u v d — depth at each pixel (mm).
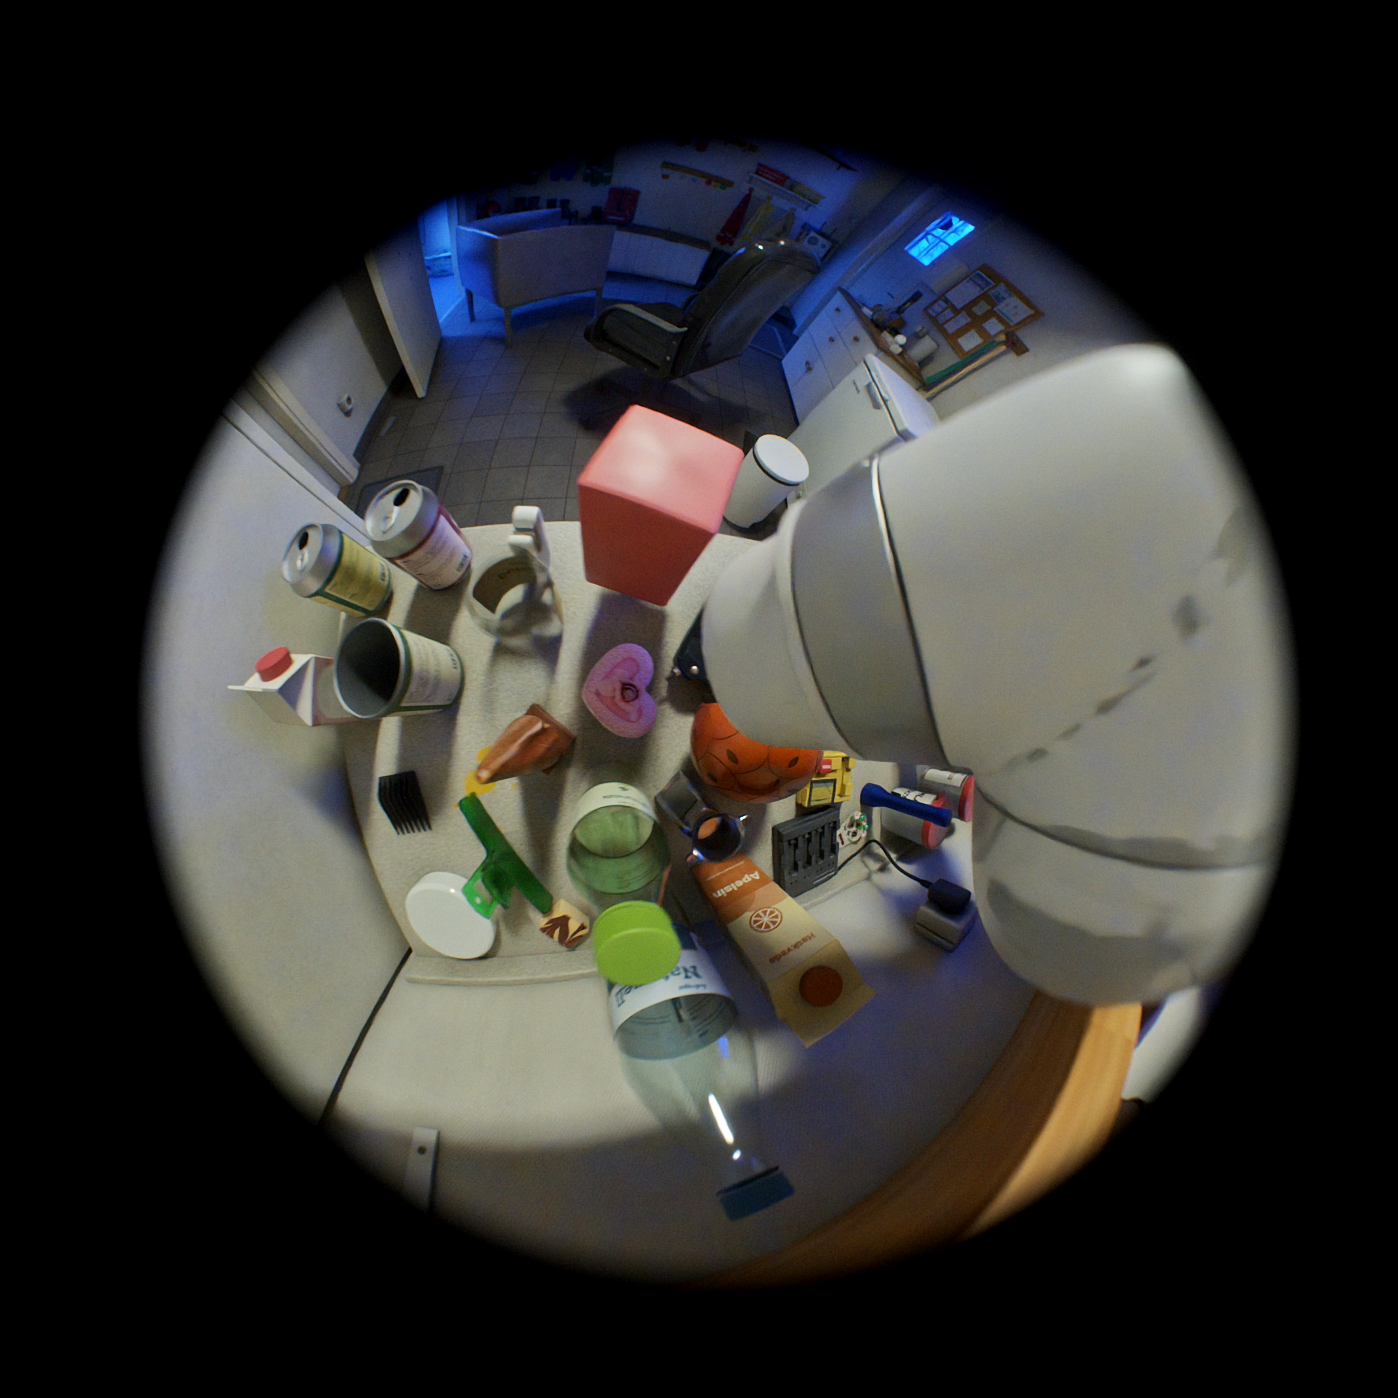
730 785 235
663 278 875
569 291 498
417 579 164
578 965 250
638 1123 89
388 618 184
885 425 717
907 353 696
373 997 95
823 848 387
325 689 108
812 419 1039
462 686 224
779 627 69
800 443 1167
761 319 519
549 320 701
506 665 245
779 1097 114
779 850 364
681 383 1117
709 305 361
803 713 74
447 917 191
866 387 708
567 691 271
